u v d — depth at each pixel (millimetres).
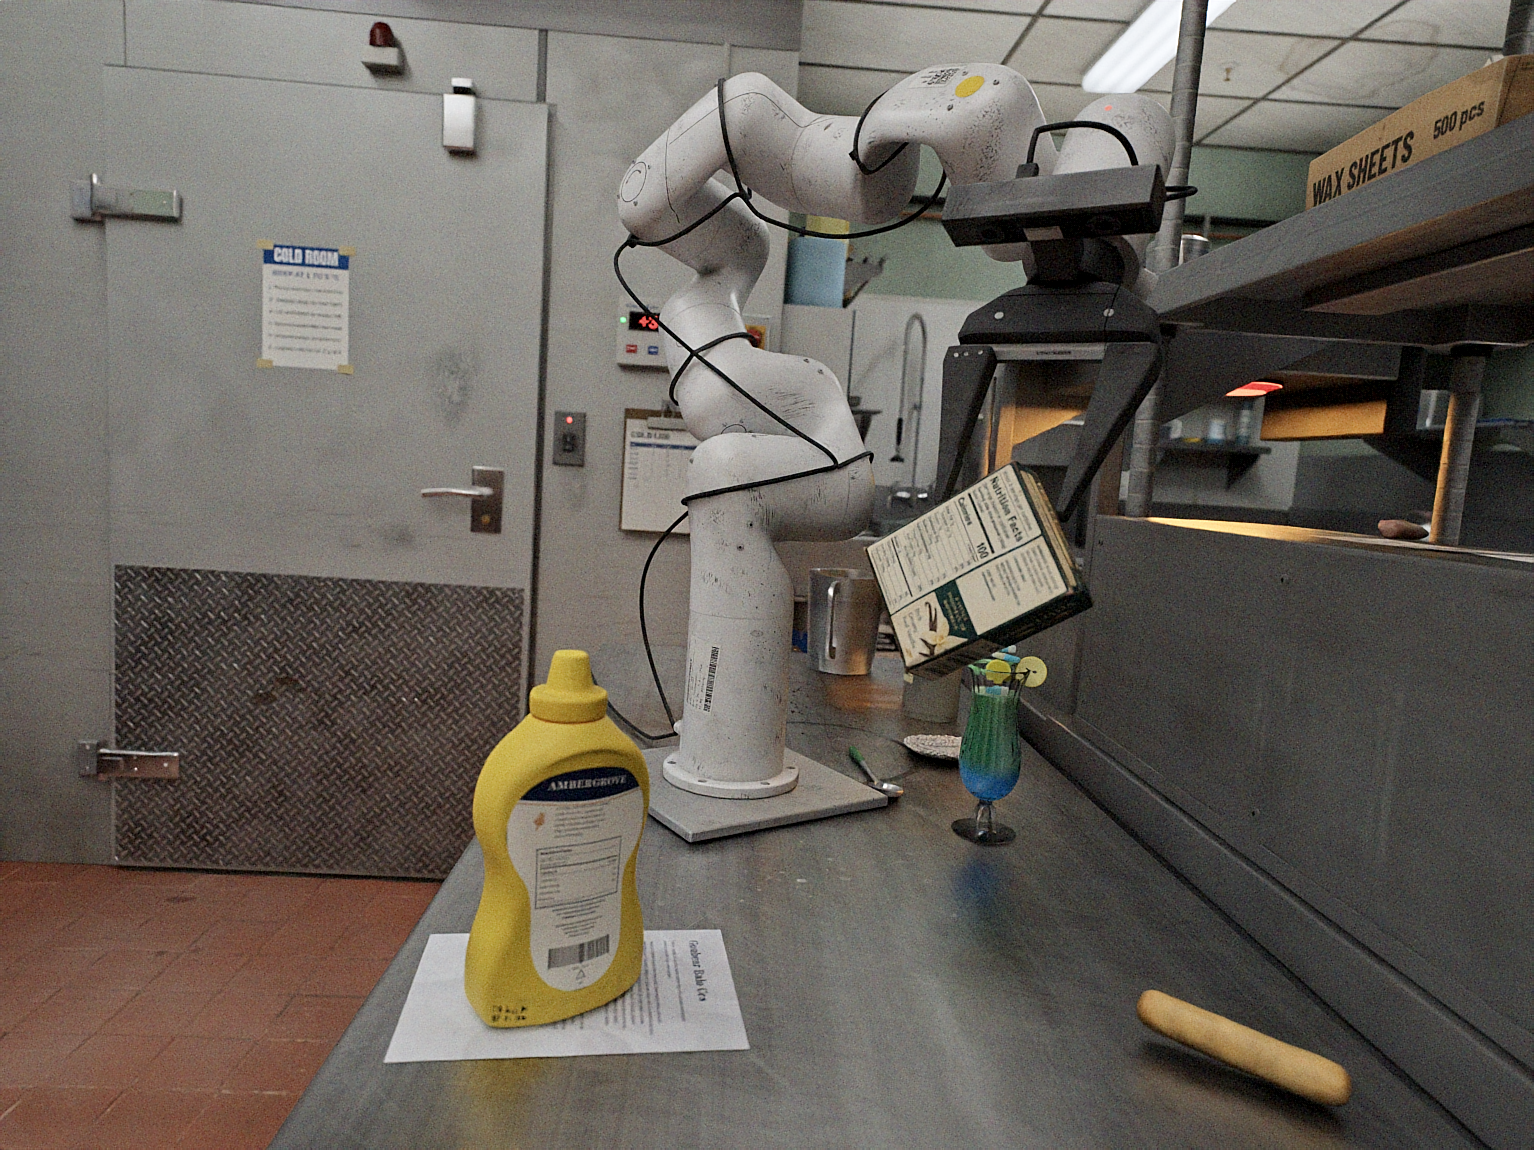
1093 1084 487
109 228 2405
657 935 607
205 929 2311
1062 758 1037
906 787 928
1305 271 896
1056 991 573
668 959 579
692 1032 507
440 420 2482
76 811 2596
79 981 2069
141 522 2485
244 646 2527
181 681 2532
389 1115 432
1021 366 1528
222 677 2534
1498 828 482
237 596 2512
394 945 2286
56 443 2490
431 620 2536
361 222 2422
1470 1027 491
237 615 2517
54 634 2543
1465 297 967
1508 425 3430
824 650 1424
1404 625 554
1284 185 5075
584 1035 498
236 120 2387
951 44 4019
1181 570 818
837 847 768
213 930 2309
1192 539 804
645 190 898
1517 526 3752
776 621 842
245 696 2541
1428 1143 462
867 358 5100
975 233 598
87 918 2330
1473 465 4029
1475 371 1021
